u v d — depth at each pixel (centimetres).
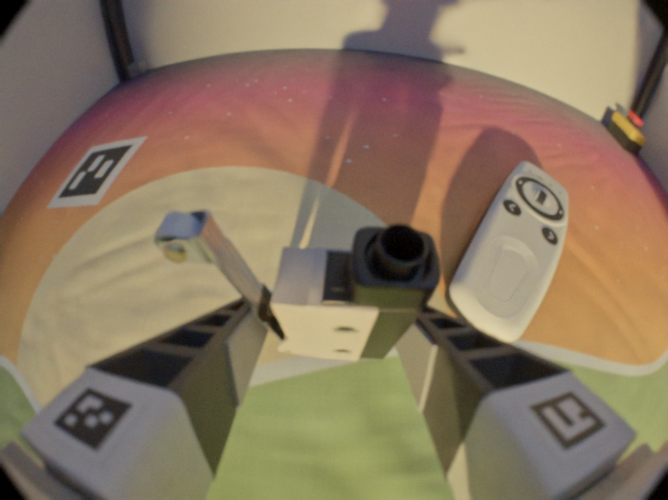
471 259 11.5
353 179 16.8
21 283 10.8
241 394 6.2
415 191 16.4
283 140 19.1
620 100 29.9
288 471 7.9
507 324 9.8
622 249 14.8
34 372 7.8
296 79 26.7
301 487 7.6
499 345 5.4
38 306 10.2
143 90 28.3
